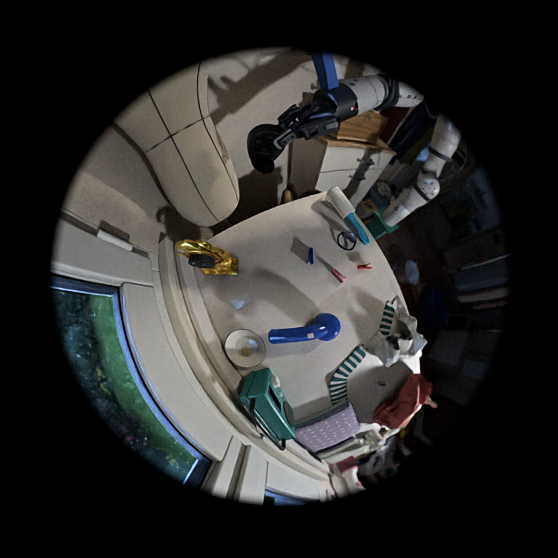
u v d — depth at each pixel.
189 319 0.239
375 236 0.561
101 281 0.060
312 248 0.322
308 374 0.269
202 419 0.089
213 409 0.132
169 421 0.054
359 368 0.267
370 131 0.227
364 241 0.331
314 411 0.237
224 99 0.127
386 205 0.886
